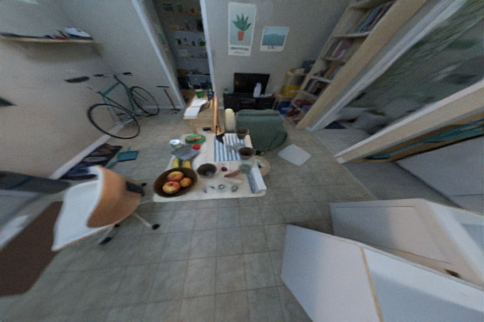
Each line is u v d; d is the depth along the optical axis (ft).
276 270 2.687
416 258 1.803
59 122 4.215
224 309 2.258
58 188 3.696
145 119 7.532
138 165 4.748
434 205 1.956
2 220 3.077
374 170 5.151
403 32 3.340
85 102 5.023
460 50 5.012
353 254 1.510
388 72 7.237
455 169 4.035
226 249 2.923
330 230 3.340
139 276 2.522
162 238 3.026
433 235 1.756
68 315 2.130
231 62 6.387
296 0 4.576
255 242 3.055
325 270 1.752
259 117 3.636
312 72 5.929
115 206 1.902
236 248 2.946
